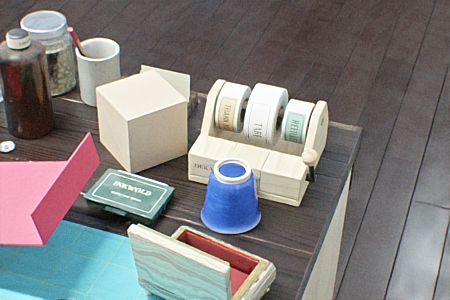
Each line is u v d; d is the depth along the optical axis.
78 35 3.408
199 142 1.214
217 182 1.105
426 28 3.518
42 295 1.038
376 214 2.563
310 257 1.103
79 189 1.047
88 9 3.590
